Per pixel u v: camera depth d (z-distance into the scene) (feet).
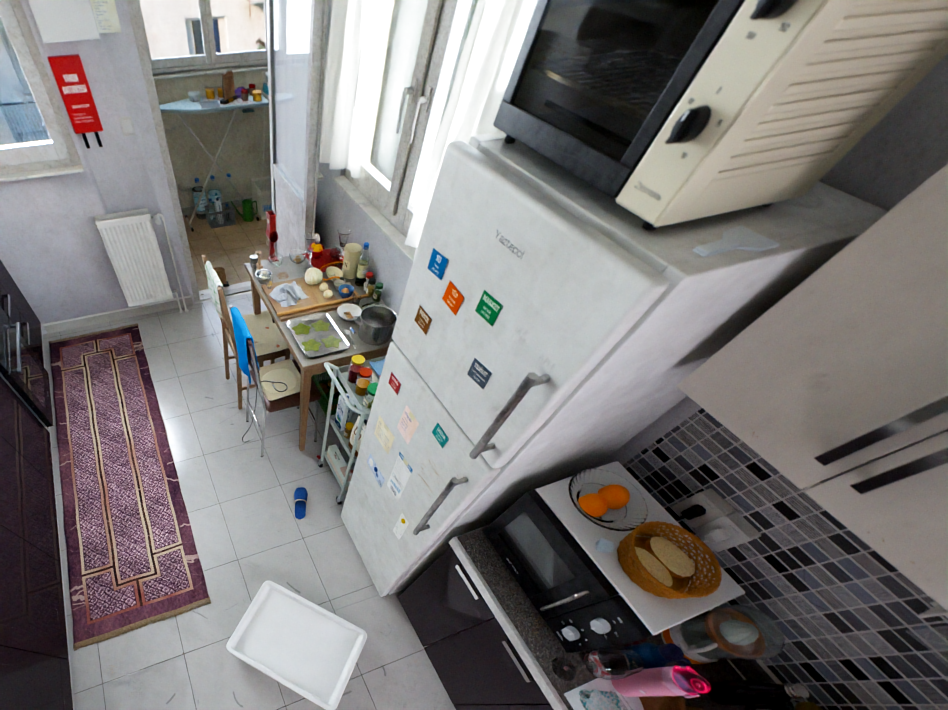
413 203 5.735
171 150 11.916
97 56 6.622
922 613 2.280
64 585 6.836
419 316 3.277
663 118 1.682
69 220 8.384
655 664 3.118
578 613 3.203
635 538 3.096
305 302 6.833
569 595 3.234
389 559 5.672
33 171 7.567
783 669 3.191
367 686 6.086
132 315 10.598
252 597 6.771
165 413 8.885
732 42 1.447
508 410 2.470
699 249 1.809
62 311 9.908
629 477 3.404
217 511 7.620
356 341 6.414
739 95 1.470
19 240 8.377
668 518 3.202
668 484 3.573
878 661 2.678
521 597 3.771
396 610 6.690
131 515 7.530
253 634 6.187
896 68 1.559
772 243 1.852
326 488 7.921
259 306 8.175
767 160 1.734
